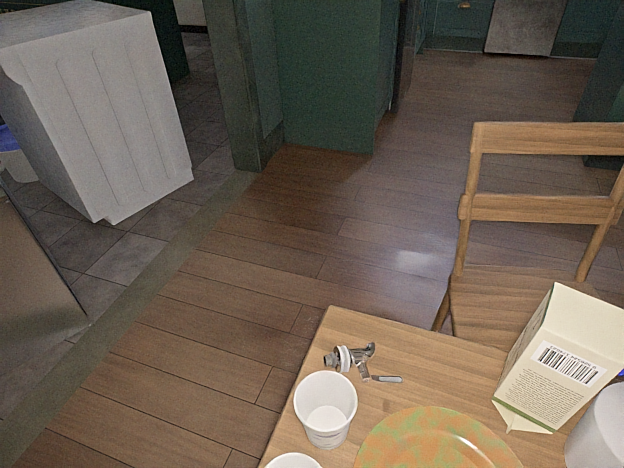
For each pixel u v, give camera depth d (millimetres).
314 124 2456
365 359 559
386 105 2559
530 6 3351
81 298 1681
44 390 1372
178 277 1748
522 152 893
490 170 2270
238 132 2217
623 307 1525
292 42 2180
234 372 1393
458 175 2246
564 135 863
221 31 1876
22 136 1949
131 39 1756
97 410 1310
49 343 1486
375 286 1660
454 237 1863
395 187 2184
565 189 2105
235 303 1625
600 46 3443
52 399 1346
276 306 1605
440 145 2505
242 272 1754
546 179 2181
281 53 2242
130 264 1823
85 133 1759
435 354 583
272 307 1602
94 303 1657
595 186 2113
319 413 519
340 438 474
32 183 2386
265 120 2299
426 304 1578
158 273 1772
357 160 2412
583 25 3348
